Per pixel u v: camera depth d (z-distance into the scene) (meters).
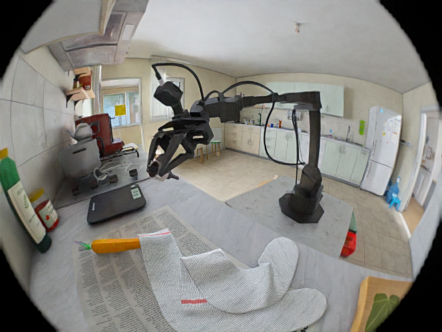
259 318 0.085
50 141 0.278
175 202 0.353
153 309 0.092
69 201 0.258
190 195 0.389
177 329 0.069
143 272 0.150
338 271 0.113
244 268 0.174
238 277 0.156
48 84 0.172
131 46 1.322
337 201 0.454
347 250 0.673
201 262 0.173
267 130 3.174
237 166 3.026
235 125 3.877
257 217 0.436
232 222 0.285
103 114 0.676
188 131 0.232
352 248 0.639
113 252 0.169
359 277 0.074
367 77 1.074
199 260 0.177
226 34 1.398
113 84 2.730
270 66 2.560
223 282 0.147
